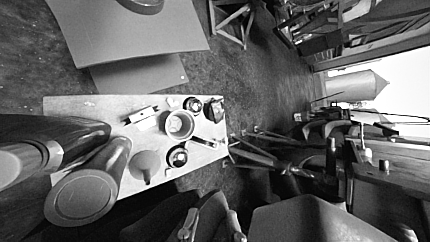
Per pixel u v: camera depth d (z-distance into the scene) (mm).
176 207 416
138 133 297
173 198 446
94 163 94
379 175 303
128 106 286
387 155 524
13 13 383
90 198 82
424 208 264
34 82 407
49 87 440
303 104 3784
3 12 373
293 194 1441
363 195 353
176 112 300
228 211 121
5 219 357
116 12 296
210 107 407
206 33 1104
